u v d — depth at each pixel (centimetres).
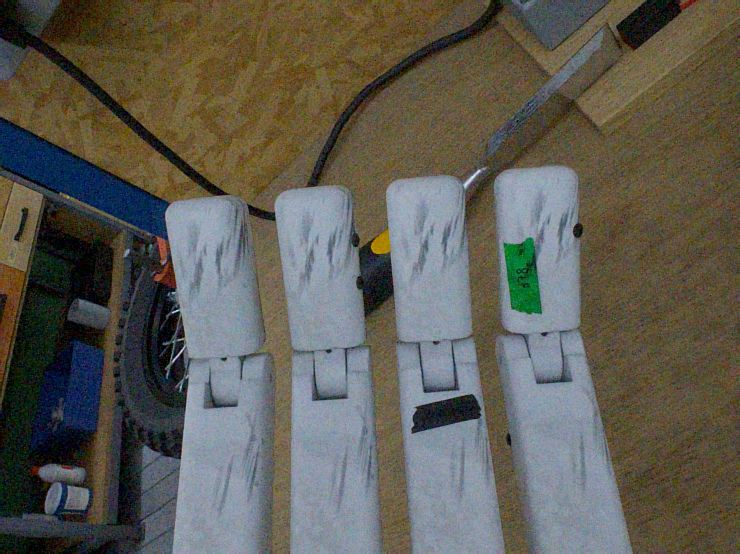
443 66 40.2
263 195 51.0
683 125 26.2
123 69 40.2
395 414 31.5
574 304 9.6
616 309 25.2
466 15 40.6
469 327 9.8
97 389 224.8
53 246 322.5
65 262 322.7
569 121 30.8
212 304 9.7
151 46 39.4
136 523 202.0
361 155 42.9
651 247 25.2
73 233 283.0
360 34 42.4
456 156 35.9
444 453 9.1
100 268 260.7
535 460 8.9
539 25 30.3
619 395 23.7
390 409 31.9
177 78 41.7
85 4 36.2
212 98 43.6
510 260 9.5
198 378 10.2
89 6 36.3
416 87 41.4
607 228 27.0
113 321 243.2
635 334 24.2
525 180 9.1
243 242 9.7
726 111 25.0
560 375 10.0
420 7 41.8
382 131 42.3
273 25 40.3
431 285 9.5
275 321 42.5
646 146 27.1
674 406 22.1
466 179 30.8
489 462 9.1
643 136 27.4
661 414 22.4
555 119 31.6
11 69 33.1
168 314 123.4
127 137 44.5
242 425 9.6
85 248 340.6
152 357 116.5
